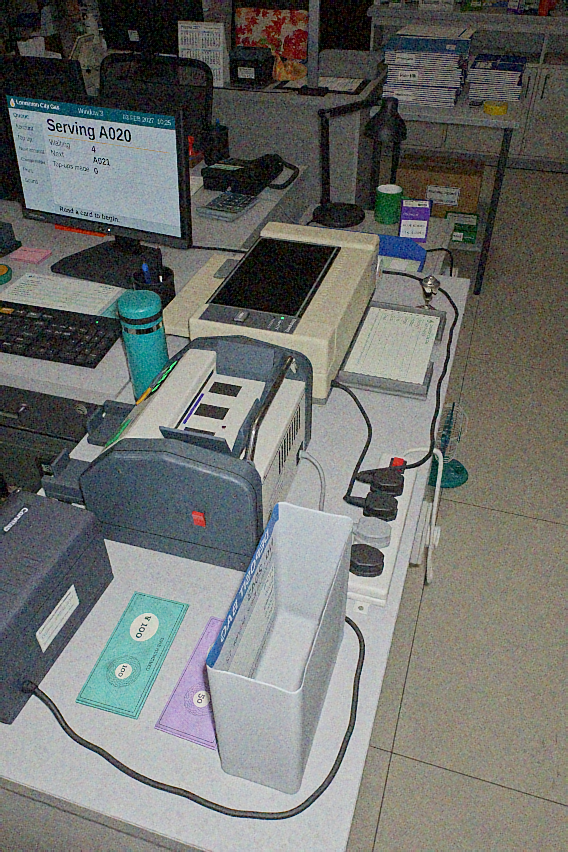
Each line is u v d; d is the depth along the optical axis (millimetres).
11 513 788
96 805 664
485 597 1771
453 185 3038
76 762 696
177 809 661
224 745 643
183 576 877
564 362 2602
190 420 886
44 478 944
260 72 2728
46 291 1463
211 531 834
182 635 810
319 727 723
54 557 740
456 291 1458
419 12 3832
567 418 2340
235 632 636
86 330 1295
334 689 756
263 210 1804
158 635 803
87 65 2905
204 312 1123
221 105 2832
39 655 741
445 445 1941
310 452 1061
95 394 1192
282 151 2874
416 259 1807
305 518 706
